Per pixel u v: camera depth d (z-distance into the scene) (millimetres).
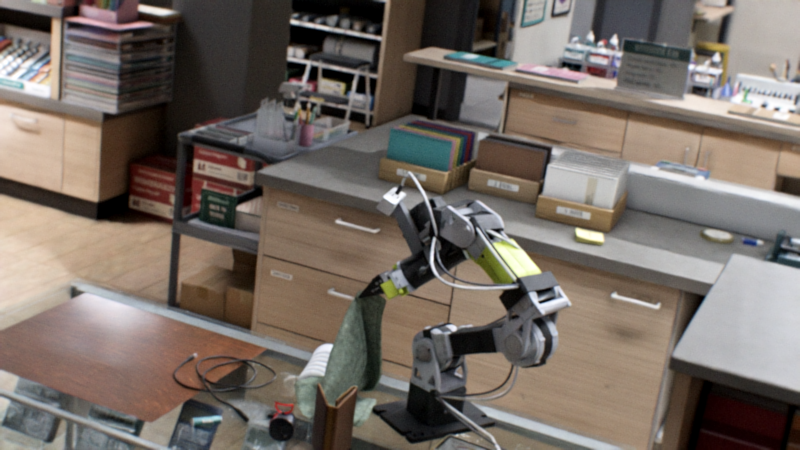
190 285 4175
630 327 3219
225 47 5692
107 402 1949
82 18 5514
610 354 3261
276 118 4477
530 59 5911
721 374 1420
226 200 4063
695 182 3633
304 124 4140
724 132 5302
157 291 4934
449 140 3601
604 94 3568
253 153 3816
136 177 5798
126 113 5654
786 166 5222
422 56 3814
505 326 1841
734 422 1585
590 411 3326
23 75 5770
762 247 3446
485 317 3397
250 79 5726
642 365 3229
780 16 10259
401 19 8318
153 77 5731
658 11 7974
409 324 3509
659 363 3207
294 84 4474
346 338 1992
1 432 3674
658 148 5444
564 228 3394
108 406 1937
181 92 5860
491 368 3427
